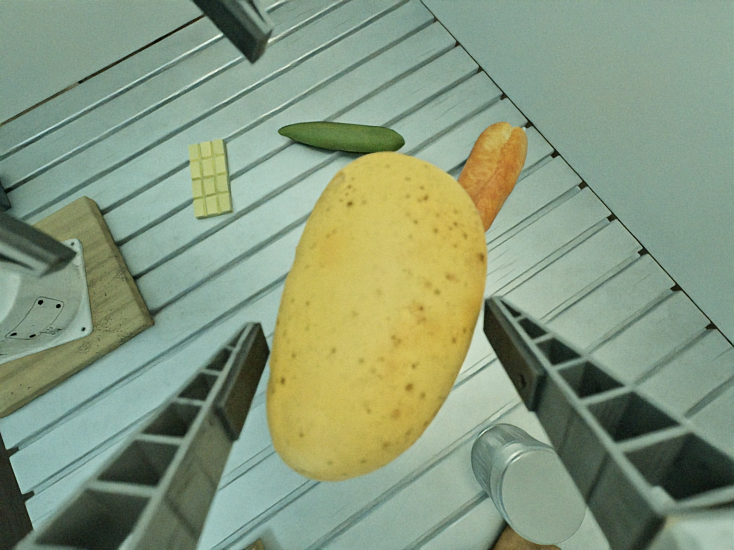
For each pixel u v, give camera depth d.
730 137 0.265
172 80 0.475
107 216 0.432
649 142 0.320
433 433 0.358
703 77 0.258
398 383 0.078
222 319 0.408
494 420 0.366
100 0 0.421
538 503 0.268
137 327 0.380
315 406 0.078
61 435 0.374
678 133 0.295
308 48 0.477
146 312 0.394
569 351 0.074
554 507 0.267
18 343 0.344
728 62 0.241
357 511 0.345
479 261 0.093
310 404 0.079
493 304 0.093
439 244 0.085
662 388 0.358
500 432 0.331
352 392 0.077
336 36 0.479
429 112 0.445
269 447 0.373
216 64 0.478
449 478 0.348
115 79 0.480
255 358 0.091
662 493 0.336
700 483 0.053
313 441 0.079
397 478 0.350
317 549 0.344
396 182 0.092
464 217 0.091
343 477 0.085
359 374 0.077
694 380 0.358
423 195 0.090
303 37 0.482
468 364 0.372
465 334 0.088
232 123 0.455
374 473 0.352
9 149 0.461
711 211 0.307
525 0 0.348
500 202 0.367
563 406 0.063
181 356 0.388
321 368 0.079
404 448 0.086
